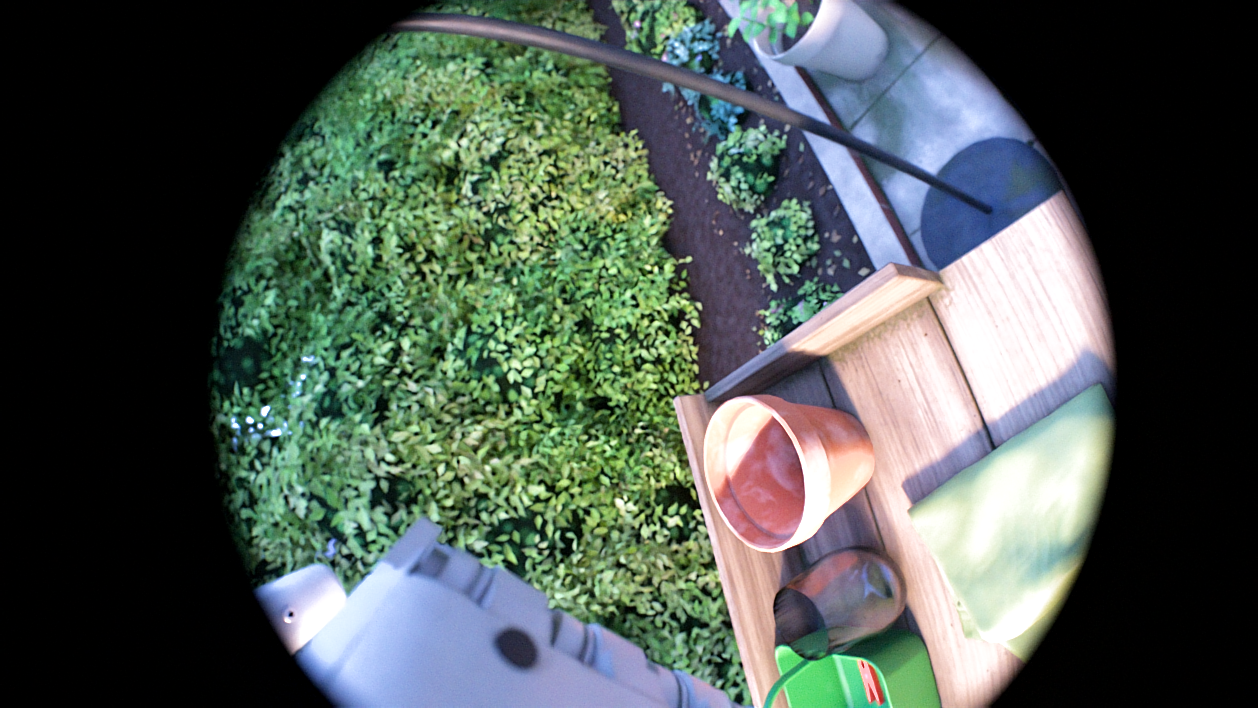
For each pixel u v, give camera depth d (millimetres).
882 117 1124
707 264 1927
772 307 1430
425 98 1796
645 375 1806
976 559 290
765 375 457
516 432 1591
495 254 1935
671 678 65
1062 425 239
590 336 1831
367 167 1754
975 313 303
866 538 412
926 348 343
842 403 429
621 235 1954
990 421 299
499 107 1925
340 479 1225
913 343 354
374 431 1248
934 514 327
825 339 383
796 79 1304
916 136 1043
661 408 1886
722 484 445
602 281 1965
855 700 421
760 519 416
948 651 330
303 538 1290
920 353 349
